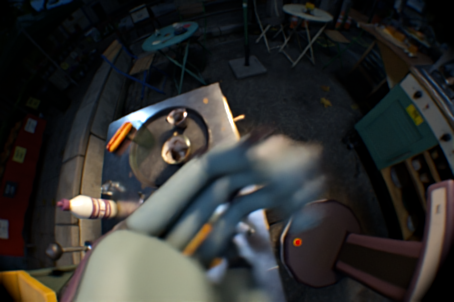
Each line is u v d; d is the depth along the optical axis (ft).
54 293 0.228
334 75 4.836
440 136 0.757
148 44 3.563
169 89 5.866
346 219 2.120
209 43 7.270
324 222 2.226
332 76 4.824
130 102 6.077
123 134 1.580
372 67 3.453
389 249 0.903
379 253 1.026
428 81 0.807
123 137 1.592
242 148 0.185
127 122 1.629
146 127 1.638
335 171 3.319
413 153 1.343
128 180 1.387
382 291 0.604
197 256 0.201
